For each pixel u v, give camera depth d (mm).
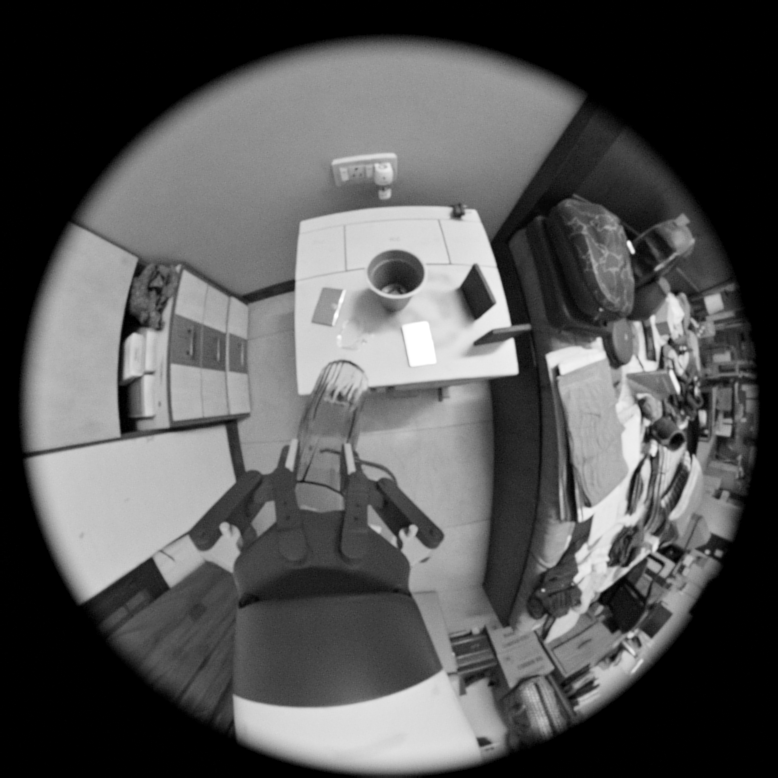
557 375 479
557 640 643
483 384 1006
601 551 495
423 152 306
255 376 1008
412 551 94
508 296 687
